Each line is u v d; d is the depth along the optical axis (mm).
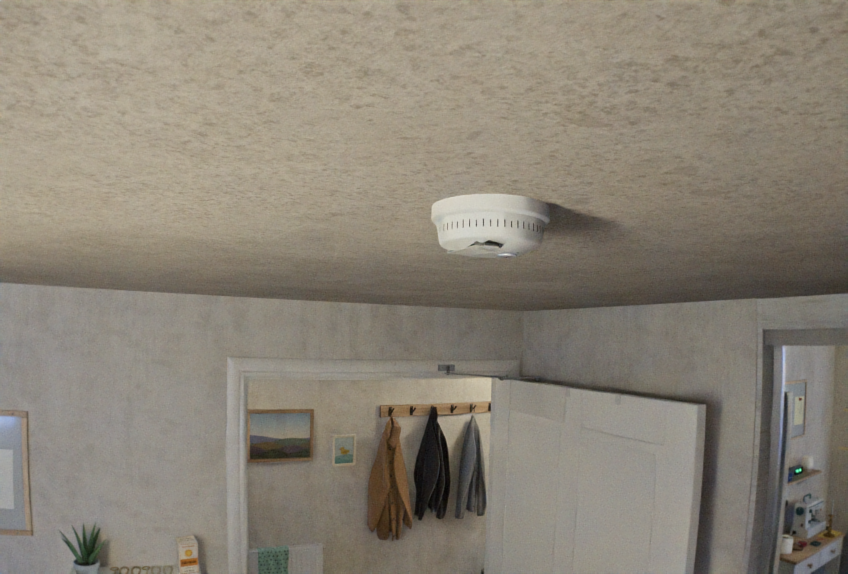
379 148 328
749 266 777
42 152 317
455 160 348
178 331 1807
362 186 417
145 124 281
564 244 653
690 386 1585
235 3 171
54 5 160
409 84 239
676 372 1641
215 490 1817
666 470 1406
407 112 272
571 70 217
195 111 266
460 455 3988
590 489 1703
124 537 1662
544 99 249
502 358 2367
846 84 196
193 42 196
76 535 1520
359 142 318
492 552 2248
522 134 297
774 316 1337
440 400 3947
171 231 618
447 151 331
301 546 3428
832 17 151
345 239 661
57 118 263
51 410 1598
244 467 1860
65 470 1599
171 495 1749
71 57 199
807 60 183
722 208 434
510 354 2386
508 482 2188
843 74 188
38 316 1601
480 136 303
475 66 219
